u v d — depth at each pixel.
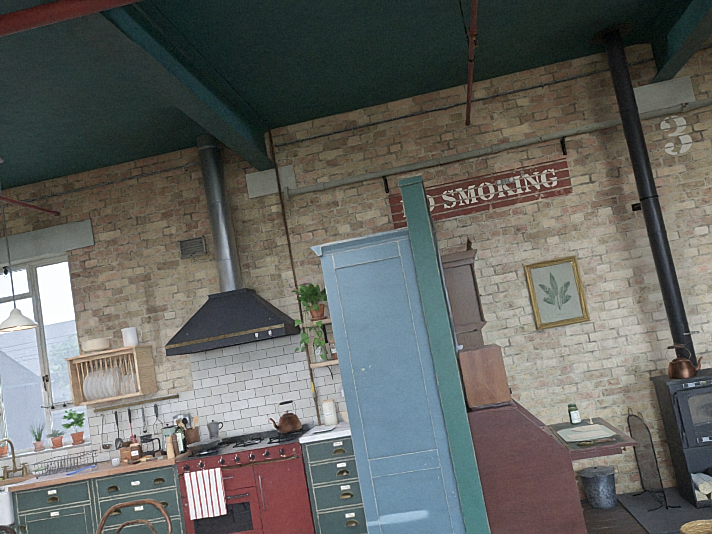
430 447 3.605
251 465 4.869
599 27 4.889
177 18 3.716
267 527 4.874
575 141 5.356
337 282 3.760
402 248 3.712
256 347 5.608
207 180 5.571
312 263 5.607
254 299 5.313
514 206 5.390
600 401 5.162
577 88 5.388
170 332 5.749
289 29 4.065
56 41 3.737
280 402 5.334
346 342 3.717
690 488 4.501
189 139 5.658
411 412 3.636
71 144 5.301
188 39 3.968
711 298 5.102
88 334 5.868
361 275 3.742
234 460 4.943
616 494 5.078
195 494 4.909
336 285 3.753
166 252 5.818
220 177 5.594
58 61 3.961
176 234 5.817
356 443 3.661
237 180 5.770
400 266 3.713
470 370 3.650
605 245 5.256
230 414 5.592
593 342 5.211
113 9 3.185
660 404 4.803
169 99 3.918
